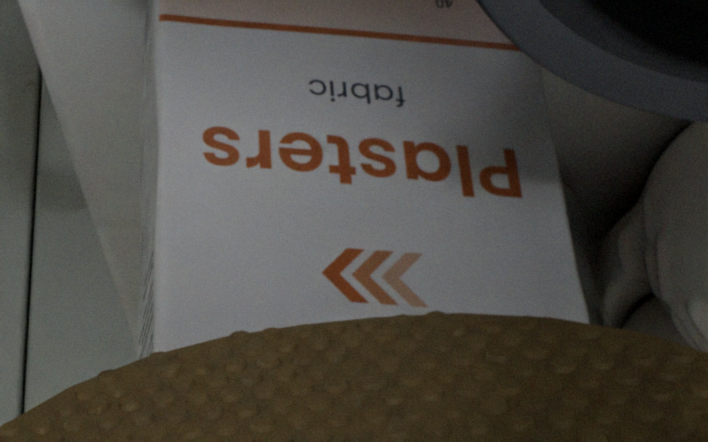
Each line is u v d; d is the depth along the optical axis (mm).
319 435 138
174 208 205
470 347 151
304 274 200
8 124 508
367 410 141
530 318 154
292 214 206
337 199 208
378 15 227
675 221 267
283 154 211
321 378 152
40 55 266
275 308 197
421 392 142
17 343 459
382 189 209
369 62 222
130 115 281
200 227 203
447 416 137
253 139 212
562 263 205
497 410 136
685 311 269
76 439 148
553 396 137
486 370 144
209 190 207
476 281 202
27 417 158
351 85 219
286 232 204
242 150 211
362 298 199
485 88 221
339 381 148
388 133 215
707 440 122
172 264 199
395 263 202
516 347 149
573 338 148
